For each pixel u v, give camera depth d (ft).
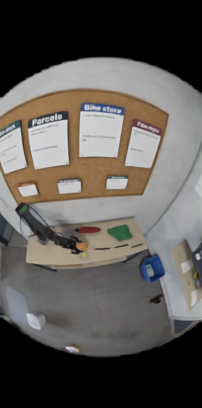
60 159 1.389
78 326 1.628
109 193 2.311
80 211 2.618
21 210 1.433
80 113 0.879
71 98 0.646
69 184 1.820
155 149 1.535
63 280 3.500
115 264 4.454
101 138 1.277
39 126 0.828
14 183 1.402
